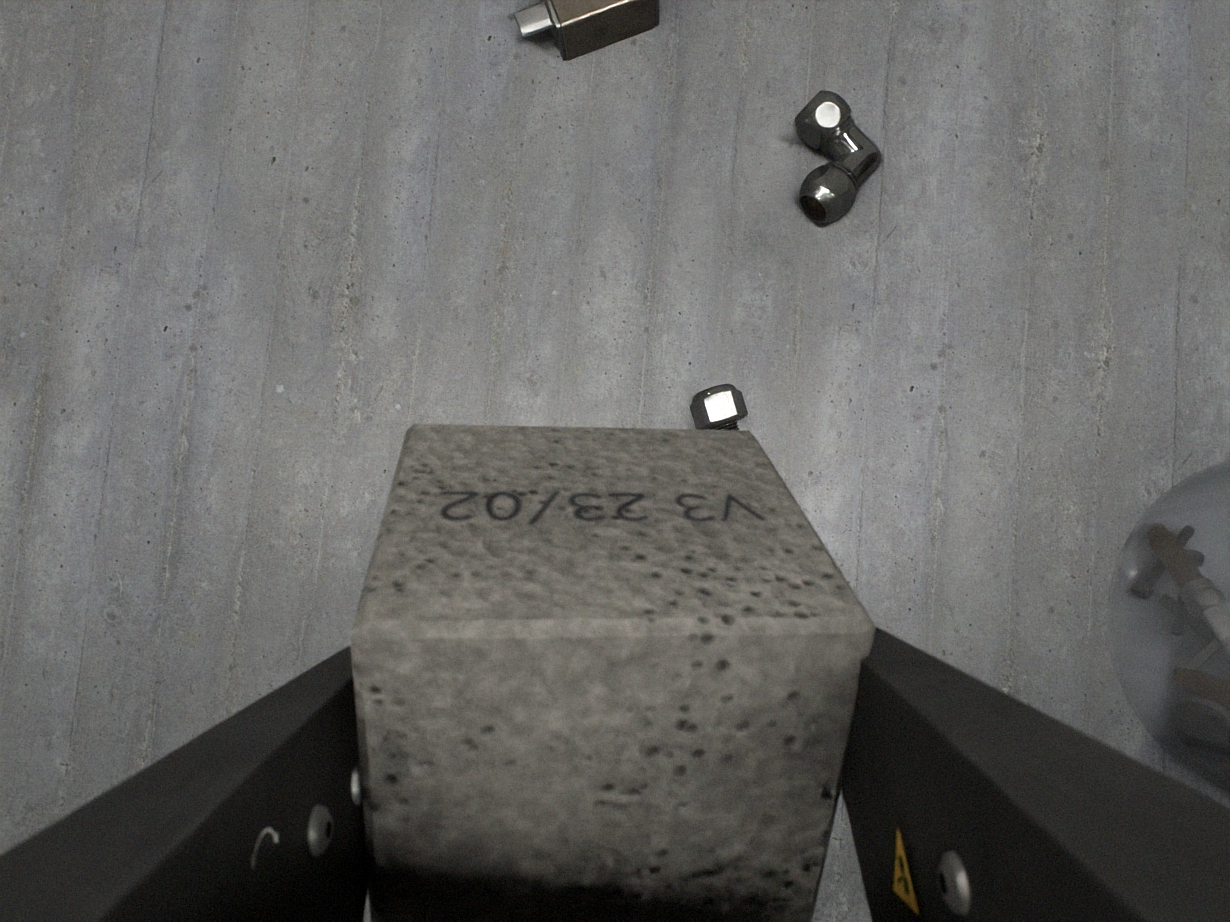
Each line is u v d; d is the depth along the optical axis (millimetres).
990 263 430
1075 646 414
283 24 449
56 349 438
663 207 437
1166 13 439
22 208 445
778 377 428
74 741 422
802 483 424
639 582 128
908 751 106
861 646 124
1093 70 437
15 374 438
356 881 127
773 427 426
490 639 116
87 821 84
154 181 444
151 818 84
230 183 443
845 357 428
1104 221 431
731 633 121
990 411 425
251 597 426
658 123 440
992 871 83
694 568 133
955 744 91
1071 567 418
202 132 446
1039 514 420
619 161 439
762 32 443
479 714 121
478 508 145
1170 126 434
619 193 438
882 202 434
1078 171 433
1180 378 424
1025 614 416
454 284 436
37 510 432
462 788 126
